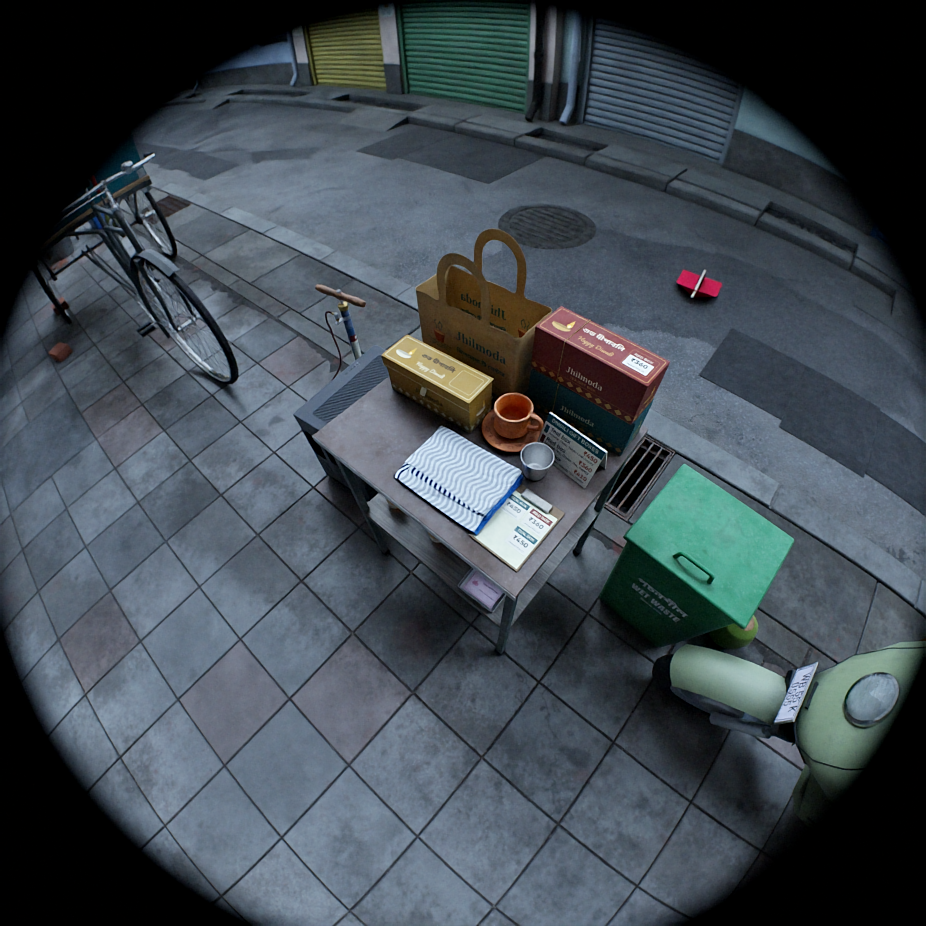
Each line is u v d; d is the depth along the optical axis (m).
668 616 1.215
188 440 1.995
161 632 1.499
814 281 2.613
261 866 1.104
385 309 2.475
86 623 1.513
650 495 1.755
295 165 3.859
